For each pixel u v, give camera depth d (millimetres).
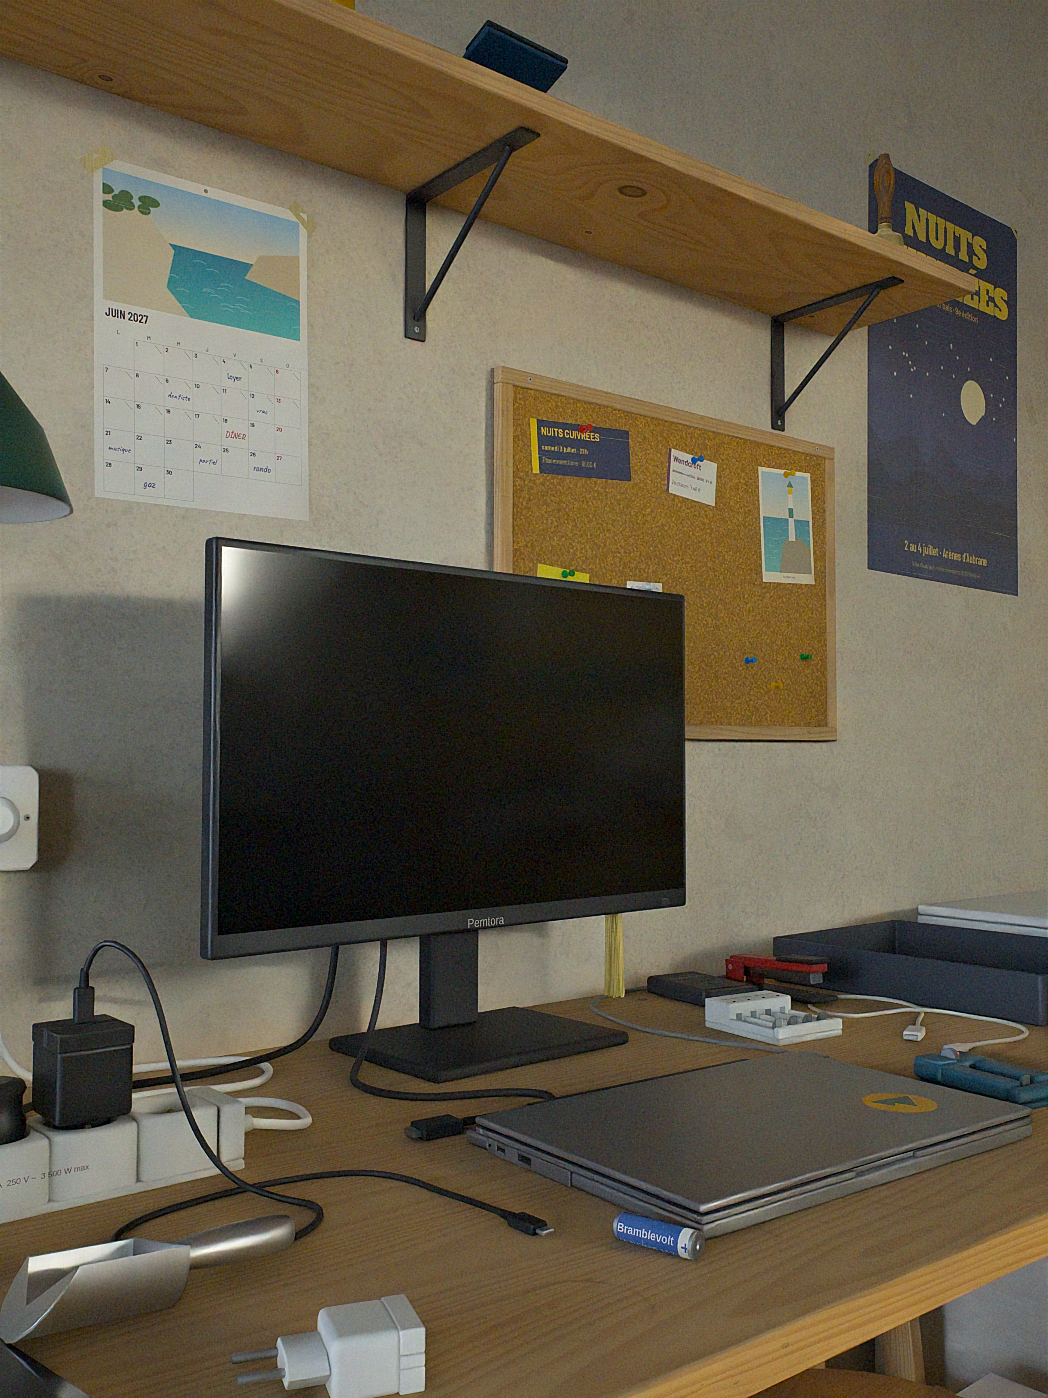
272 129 1193
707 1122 839
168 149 1166
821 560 1725
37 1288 589
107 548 1117
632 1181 729
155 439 1147
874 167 1856
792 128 1741
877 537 1832
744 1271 651
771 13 1720
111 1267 569
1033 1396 1447
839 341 1624
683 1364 552
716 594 1590
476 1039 1122
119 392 1128
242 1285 633
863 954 1391
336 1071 1057
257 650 1000
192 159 1181
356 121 1178
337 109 1156
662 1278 642
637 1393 530
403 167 1269
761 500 1650
